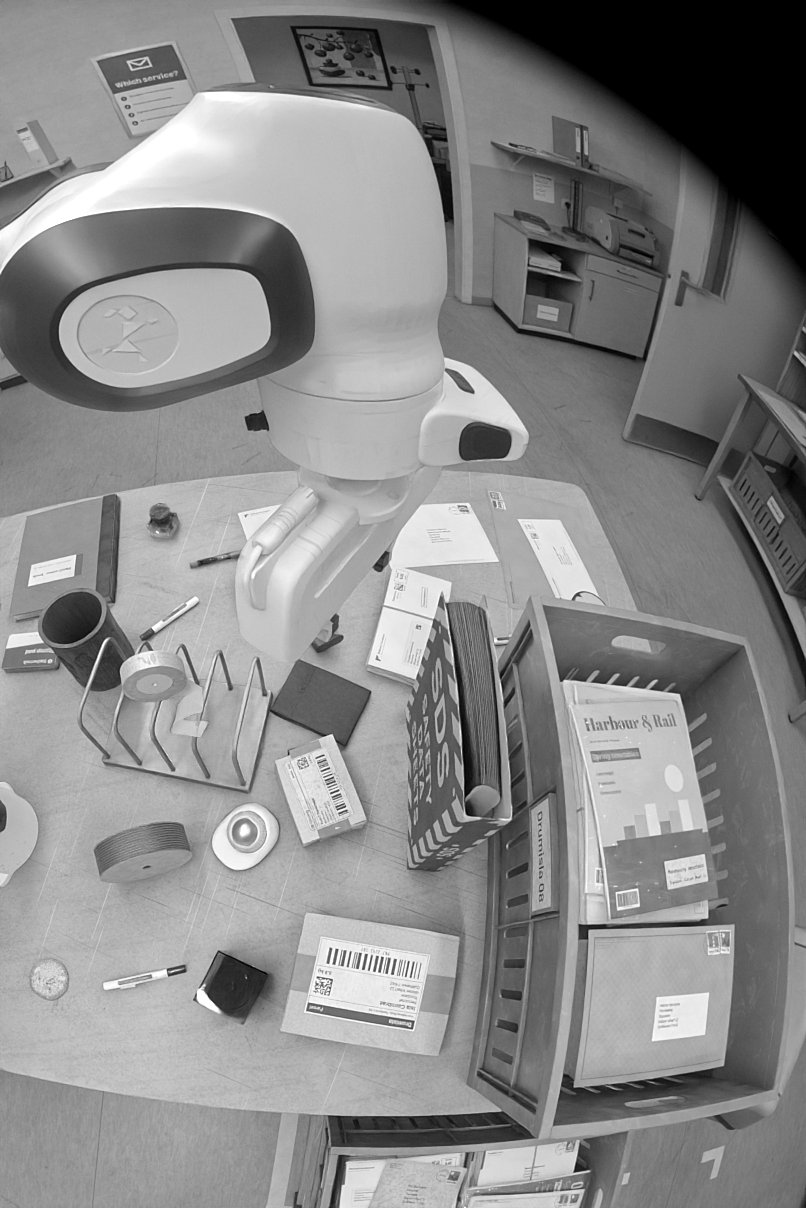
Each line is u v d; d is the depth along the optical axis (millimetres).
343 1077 669
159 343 131
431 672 572
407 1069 640
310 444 189
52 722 979
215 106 54
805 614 736
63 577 1035
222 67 680
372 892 726
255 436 1995
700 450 1079
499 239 1240
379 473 189
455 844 530
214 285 107
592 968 424
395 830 736
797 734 854
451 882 687
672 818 440
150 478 2107
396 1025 590
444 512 821
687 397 887
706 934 363
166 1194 1371
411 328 120
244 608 267
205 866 820
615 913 452
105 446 2271
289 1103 684
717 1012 328
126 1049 785
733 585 1058
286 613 245
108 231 95
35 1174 1512
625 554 1302
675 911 424
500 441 164
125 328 126
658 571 1232
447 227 2162
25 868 921
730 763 401
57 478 2305
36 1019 844
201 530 988
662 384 930
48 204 112
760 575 982
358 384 148
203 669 906
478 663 467
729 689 390
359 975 624
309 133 55
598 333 1331
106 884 865
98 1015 813
